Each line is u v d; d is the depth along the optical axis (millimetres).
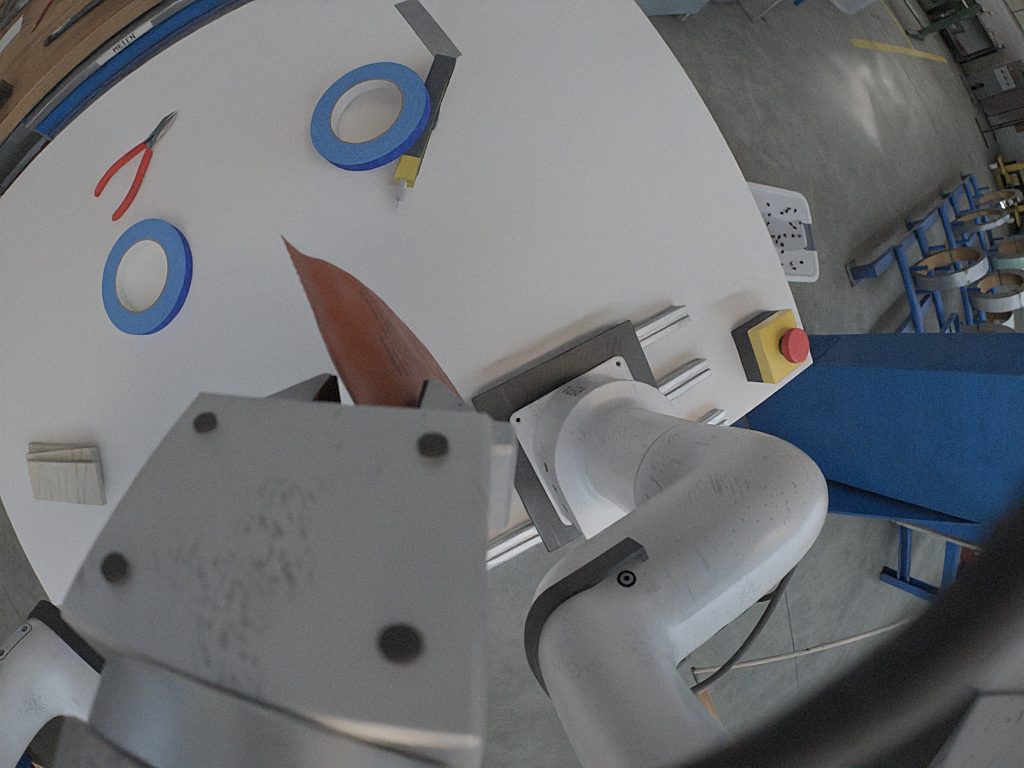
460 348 450
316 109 386
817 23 1550
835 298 1556
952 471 640
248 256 401
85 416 362
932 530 799
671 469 251
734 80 1416
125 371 374
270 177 399
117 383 372
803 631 1658
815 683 1754
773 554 173
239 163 390
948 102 2002
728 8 1408
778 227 1197
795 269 1196
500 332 457
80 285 351
